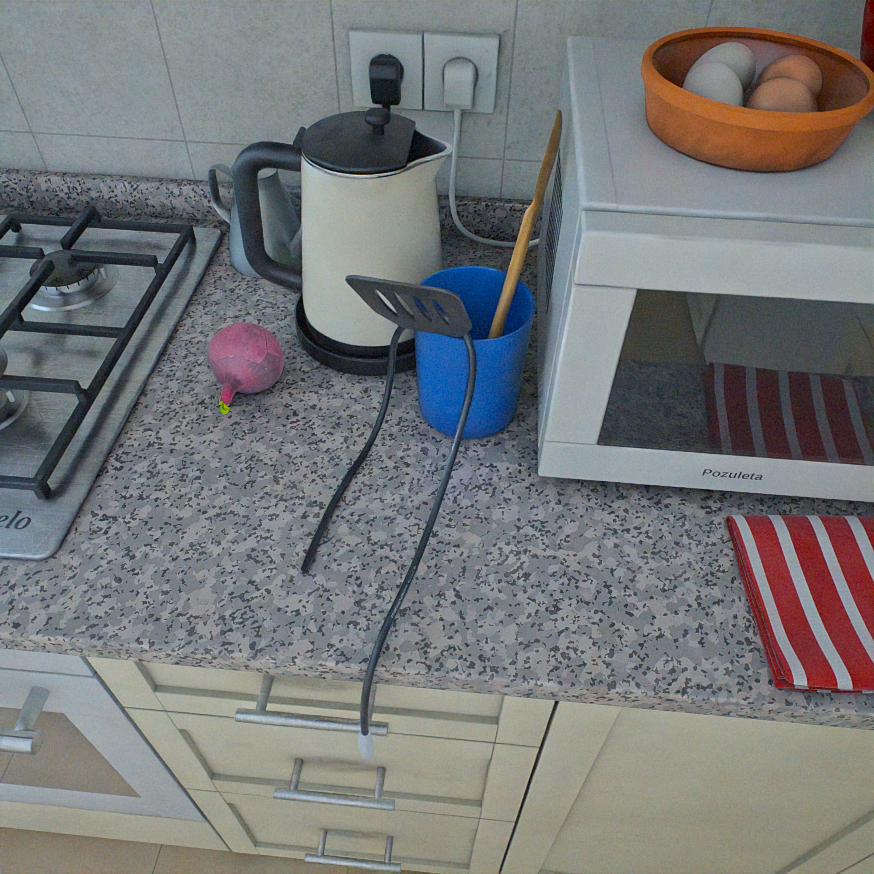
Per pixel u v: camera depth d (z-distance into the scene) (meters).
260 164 0.687
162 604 0.584
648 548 0.627
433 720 0.695
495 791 0.832
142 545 0.622
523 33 0.786
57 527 0.625
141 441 0.703
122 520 0.639
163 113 0.888
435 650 0.561
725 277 0.491
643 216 0.489
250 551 0.619
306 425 0.720
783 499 0.666
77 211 0.981
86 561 0.610
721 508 0.658
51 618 0.574
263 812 1.014
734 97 0.526
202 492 0.662
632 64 0.663
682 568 0.614
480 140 0.877
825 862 0.920
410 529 0.637
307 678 0.669
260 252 0.765
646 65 0.541
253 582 0.599
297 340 0.808
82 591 0.591
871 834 0.825
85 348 0.783
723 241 0.472
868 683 0.534
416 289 0.450
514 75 0.819
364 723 0.572
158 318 0.819
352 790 0.893
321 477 0.676
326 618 0.578
